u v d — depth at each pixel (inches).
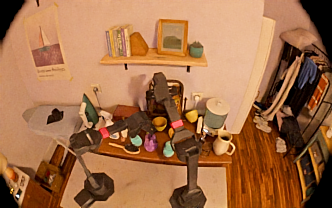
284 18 61.62
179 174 36.88
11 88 43.07
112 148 41.50
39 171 59.02
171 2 30.43
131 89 48.63
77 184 33.29
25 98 53.57
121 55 35.38
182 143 24.31
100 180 31.91
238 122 53.59
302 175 55.33
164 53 35.18
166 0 30.19
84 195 29.47
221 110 39.35
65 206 27.87
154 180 35.75
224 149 36.77
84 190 30.45
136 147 40.90
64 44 39.13
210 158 38.98
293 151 72.39
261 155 74.38
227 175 68.22
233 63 38.84
